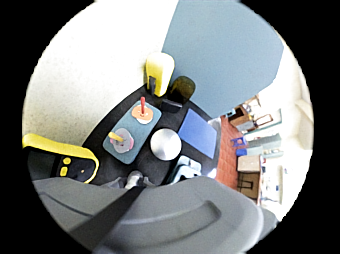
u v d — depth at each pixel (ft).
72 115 0.169
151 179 0.404
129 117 0.459
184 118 0.696
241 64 0.246
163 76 0.432
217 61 0.350
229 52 0.235
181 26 0.208
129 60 0.309
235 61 0.261
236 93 0.460
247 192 2.583
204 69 0.470
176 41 0.340
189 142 0.602
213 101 0.697
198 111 0.836
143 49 0.314
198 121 0.745
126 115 0.455
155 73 0.437
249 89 0.341
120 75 0.345
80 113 0.216
